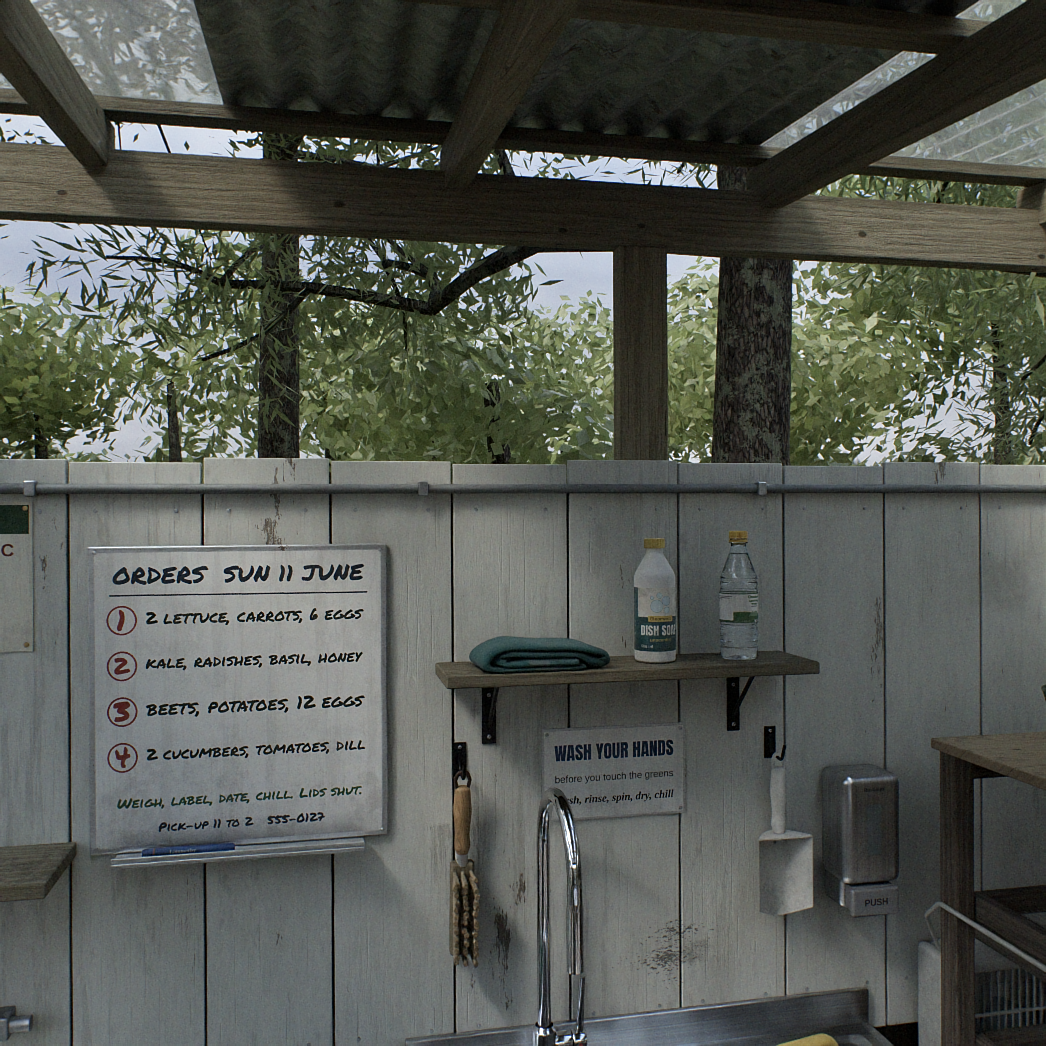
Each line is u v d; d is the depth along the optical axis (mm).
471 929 1634
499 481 1693
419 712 1665
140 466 1574
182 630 1578
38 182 1558
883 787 1738
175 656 1575
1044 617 1911
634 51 1405
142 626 1565
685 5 1160
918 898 1856
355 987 1644
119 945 1568
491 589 1690
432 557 1669
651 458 1766
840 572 1823
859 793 1728
